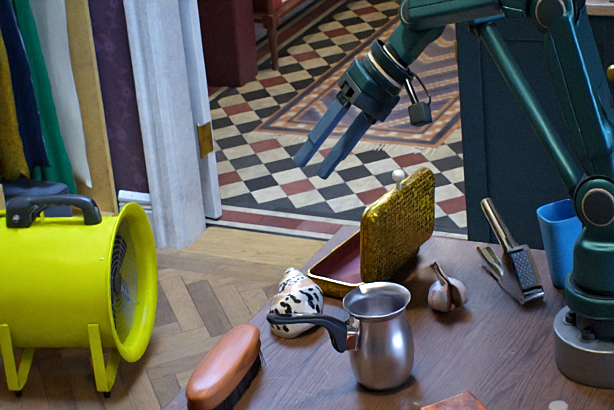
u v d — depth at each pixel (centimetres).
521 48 344.3
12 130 440.9
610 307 186.9
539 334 203.2
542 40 340.3
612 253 185.8
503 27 343.9
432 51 614.2
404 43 193.5
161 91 455.4
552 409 150.1
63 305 386.0
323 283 219.5
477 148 357.8
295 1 628.7
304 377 200.2
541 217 211.3
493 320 208.1
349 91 194.5
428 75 588.7
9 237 394.2
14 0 446.9
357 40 641.2
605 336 189.8
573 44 179.4
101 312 384.1
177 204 467.9
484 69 350.8
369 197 490.9
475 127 356.2
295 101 580.4
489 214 216.8
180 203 468.7
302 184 507.4
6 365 396.0
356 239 232.1
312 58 626.7
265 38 659.3
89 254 385.3
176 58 457.6
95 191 478.8
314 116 563.1
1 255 391.5
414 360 200.8
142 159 470.1
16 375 396.4
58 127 457.7
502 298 213.5
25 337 394.7
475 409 184.7
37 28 457.9
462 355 200.5
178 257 467.1
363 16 671.0
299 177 513.2
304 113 567.3
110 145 474.6
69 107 463.0
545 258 223.1
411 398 192.3
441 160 511.6
